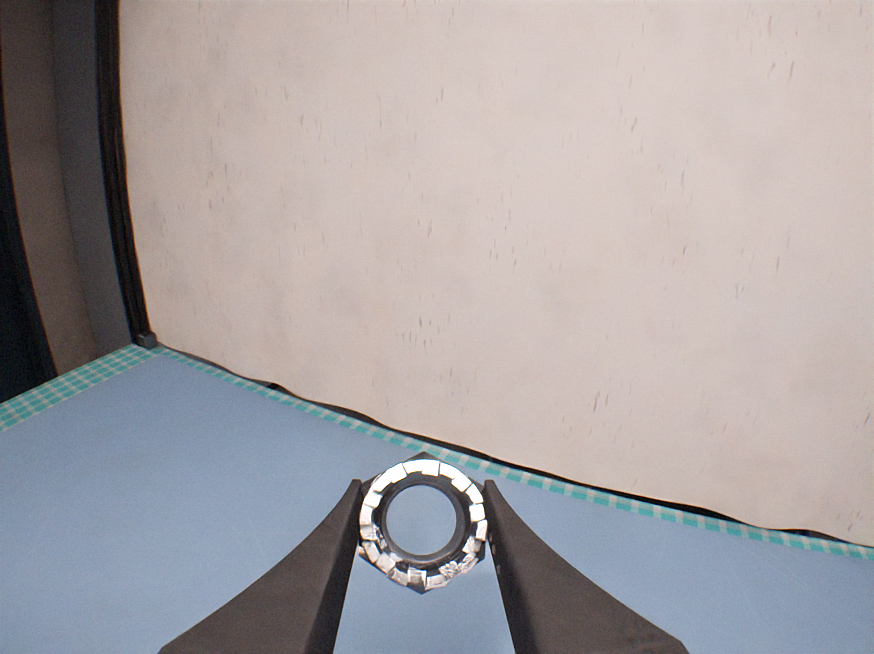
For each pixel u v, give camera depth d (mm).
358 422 592
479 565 385
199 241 631
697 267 371
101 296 1374
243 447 518
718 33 293
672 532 420
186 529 385
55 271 1342
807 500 392
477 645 308
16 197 1139
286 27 447
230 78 501
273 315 618
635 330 415
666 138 345
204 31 492
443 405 543
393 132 443
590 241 407
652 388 427
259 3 452
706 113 322
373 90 438
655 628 79
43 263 1289
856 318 317
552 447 501
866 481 357
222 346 685
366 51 427
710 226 354
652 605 338
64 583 293
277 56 466
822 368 344
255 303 623
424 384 543
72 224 1329
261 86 493
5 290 1241
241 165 545
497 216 436
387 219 482
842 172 291
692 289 379
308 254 544
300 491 459
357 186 492
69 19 996
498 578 125
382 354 550
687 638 304
